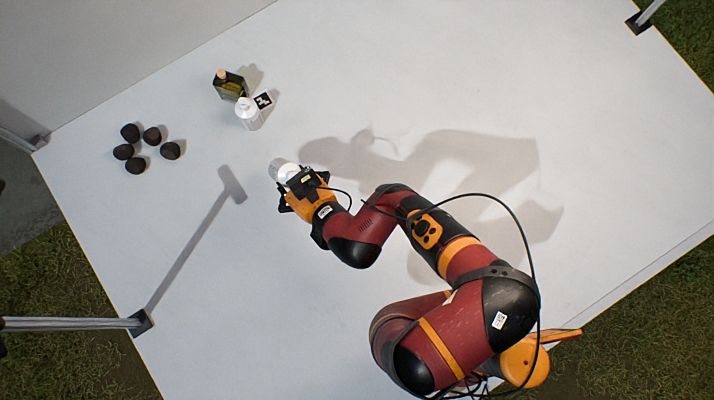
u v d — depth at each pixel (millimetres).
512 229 1587
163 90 1703
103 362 2316
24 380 2281
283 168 1368
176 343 1534
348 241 1146
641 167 1620
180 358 1525
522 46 1712
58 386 2298
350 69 1706
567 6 1739
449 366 774
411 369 772
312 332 1534
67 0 1286
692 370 2259
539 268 1561
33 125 1603
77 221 1617
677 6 2582
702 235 1575
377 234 1140
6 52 1315
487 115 1664
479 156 1637
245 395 1501
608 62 1695
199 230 1604
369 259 1150
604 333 2302
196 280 1572
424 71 1700
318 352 1522
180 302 1559
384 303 1547
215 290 1565
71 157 1661
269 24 1746
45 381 2298
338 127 1665
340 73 1704
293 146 1655
